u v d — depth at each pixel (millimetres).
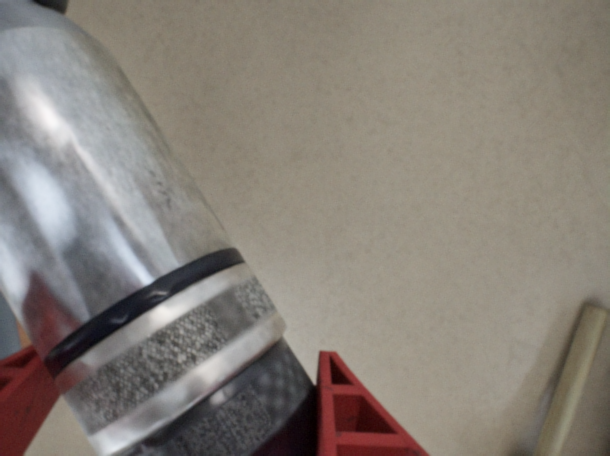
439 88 283
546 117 289
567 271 302
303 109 281
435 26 279
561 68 285
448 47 281
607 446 319
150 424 73
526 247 298
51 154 79
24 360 91
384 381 306
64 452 302
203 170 283
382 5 276
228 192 286
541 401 312
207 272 84
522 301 303
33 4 98
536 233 298
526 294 302
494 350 306
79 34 94
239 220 288
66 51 88
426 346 304
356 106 283
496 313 303
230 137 281
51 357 79
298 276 294
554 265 301
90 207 78
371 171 288
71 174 79
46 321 77
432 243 295
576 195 296
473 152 289
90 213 78
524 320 305
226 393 78
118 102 91
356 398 86
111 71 96
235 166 284
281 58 277
